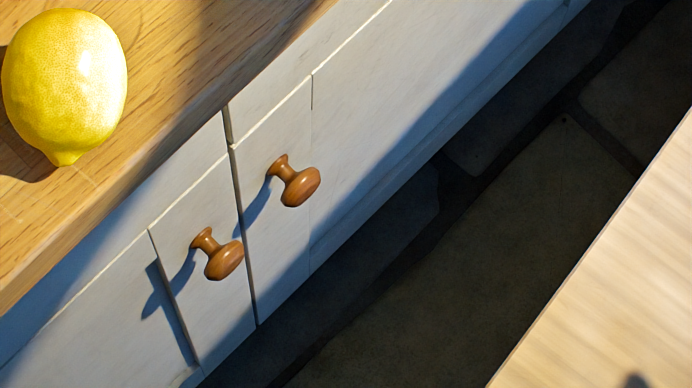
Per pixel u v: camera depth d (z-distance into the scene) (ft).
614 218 2.764
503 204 5.452
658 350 2.699
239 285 4.253
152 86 2.483
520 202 5.456
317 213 4.503
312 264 4.912
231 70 2.499
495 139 5.523
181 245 3.422
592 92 5.582
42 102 2.286
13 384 3.179
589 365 2.688
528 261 5.397
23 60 2.295
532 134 5.542
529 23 4.894
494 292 5.363
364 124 4.103
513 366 2.684
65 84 2.283
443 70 4.385
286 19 2.526
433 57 4.151
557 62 5.615
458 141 5.516
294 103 3.275
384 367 5.279
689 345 2.703
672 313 2.718
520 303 5.355
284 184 3.767
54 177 2.436
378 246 5.399
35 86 2.285
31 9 2.515
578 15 5.670
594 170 5.496
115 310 3.504
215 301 4.161
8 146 2.448
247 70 2.552
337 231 4.847
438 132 4.948
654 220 2.765
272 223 3.991
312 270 4.995
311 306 5.334
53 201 2.425
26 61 2.292
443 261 5.392
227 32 2.513
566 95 5.587
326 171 4.170
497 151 5.514
